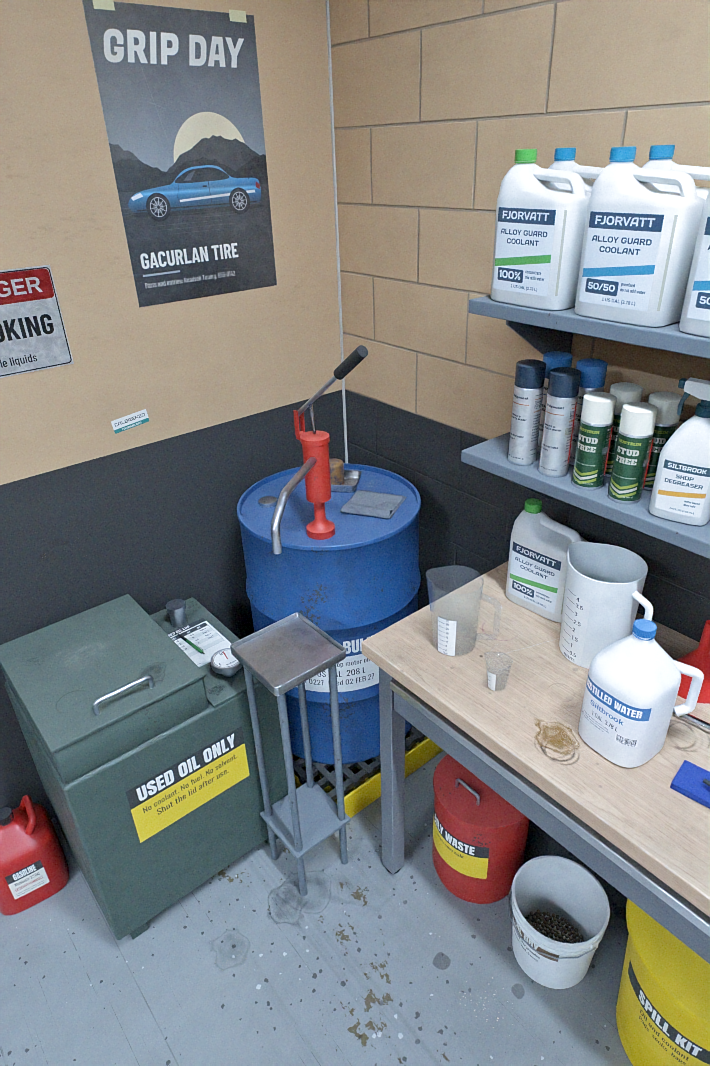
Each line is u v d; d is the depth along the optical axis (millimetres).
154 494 2124
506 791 1483
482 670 1590
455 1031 1735
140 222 1800
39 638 1889
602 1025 1738
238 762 1940
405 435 2282
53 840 2029
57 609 2056
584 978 1836
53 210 1661
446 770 1991
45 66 1547
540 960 1762
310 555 1907
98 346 1848
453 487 2185
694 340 1149
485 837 1855
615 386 1440
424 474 2275
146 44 1659
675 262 1162
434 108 1751
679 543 1300
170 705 1712
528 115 1560
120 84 1654
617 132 1421
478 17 1574
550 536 1697
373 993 1818
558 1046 1701
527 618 1760
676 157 1350
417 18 1700
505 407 1905
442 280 1926
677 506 1309
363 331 2268
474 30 1593
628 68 1363
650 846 1183
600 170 1363
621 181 1182
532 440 1555
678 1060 1490
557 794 1305
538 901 1966
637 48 1338
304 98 1967
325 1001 1805
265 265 2080
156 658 1799
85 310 1793
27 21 1497
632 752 1304
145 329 1914
